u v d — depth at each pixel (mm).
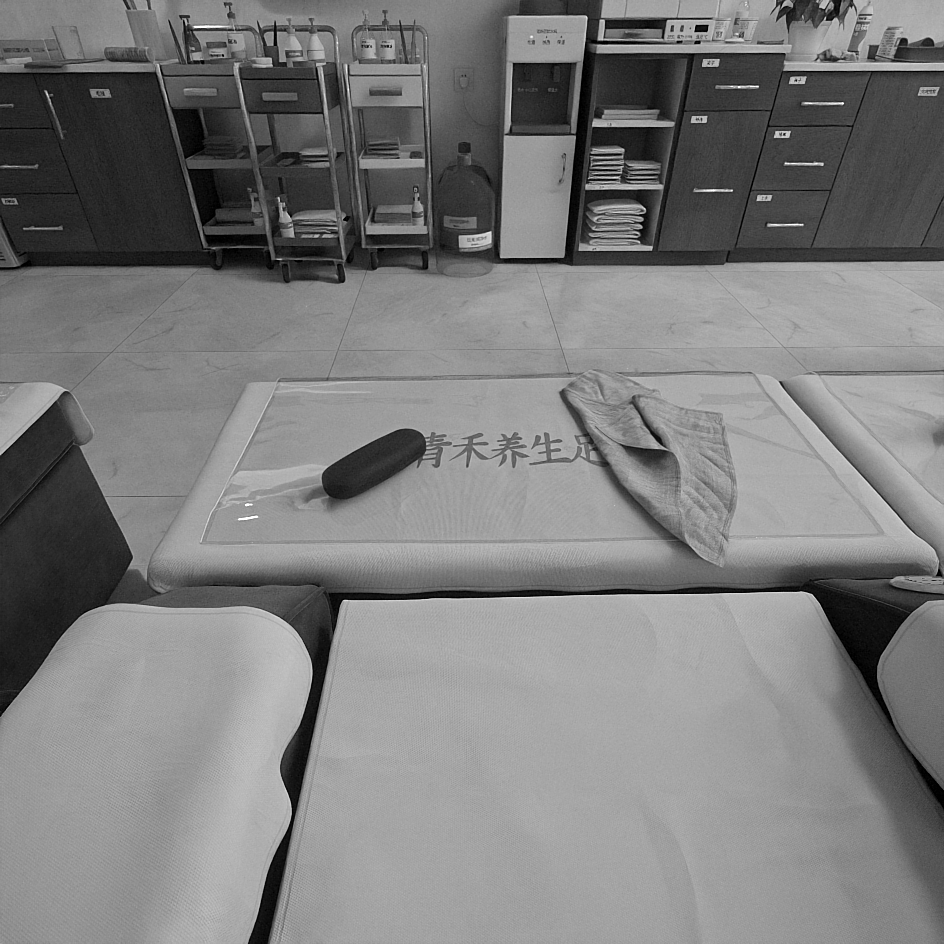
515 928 390
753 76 2317
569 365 1998
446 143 2838
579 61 2336
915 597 542
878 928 391
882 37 2372
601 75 2662
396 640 572
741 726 499
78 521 1070
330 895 403
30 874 323
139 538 1331
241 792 361
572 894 404
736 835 435
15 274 2721
